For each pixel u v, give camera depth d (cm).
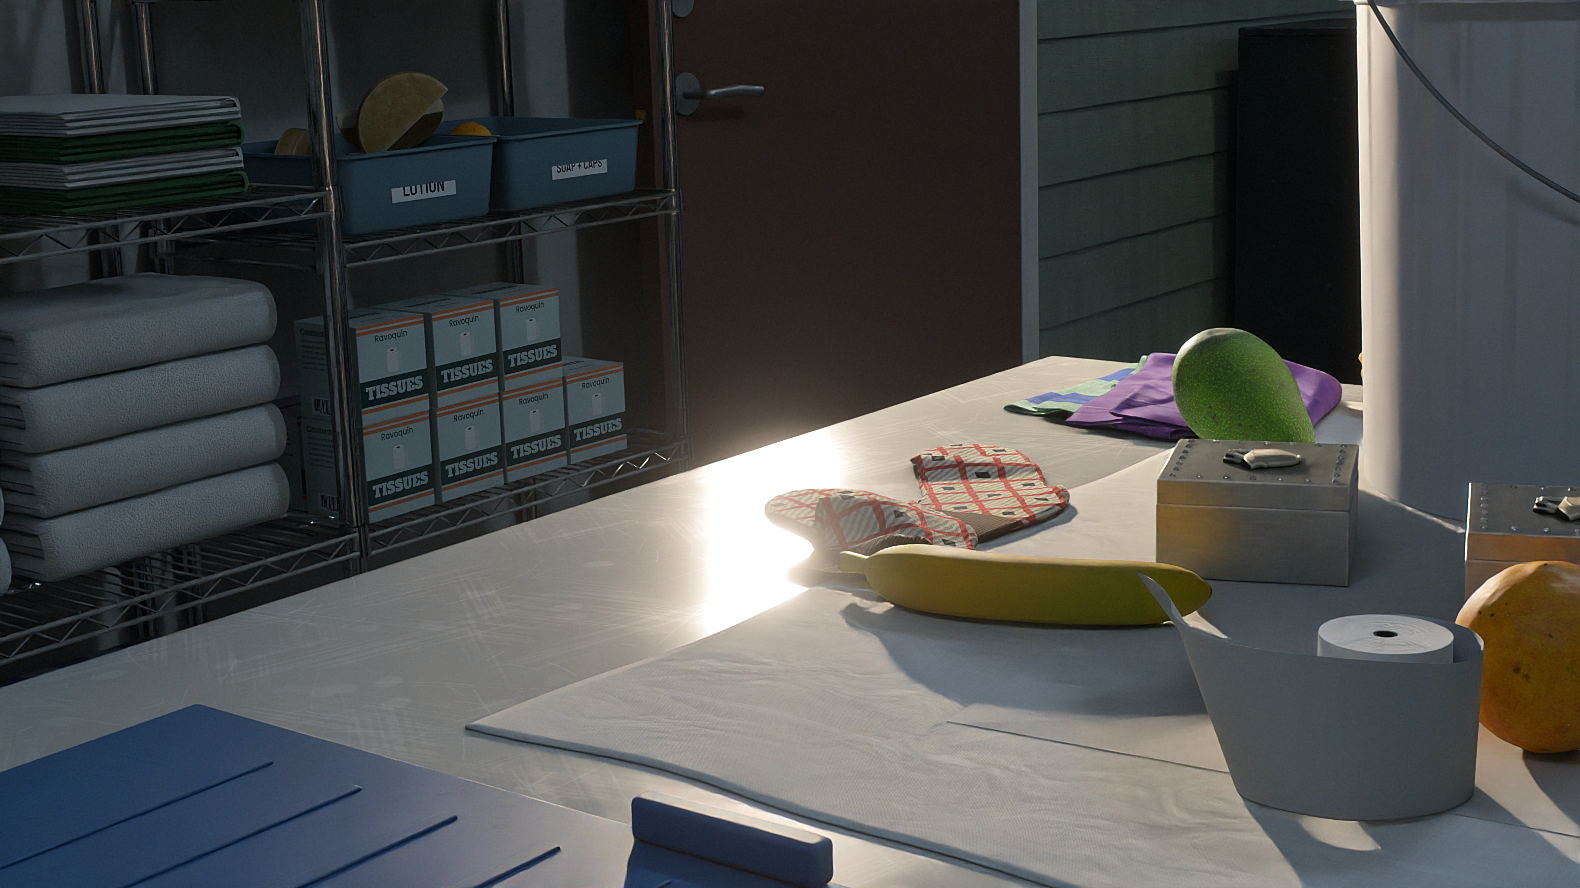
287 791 81.1
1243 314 524.6
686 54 332.3
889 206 373.5
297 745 85.8
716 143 339.6
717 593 106.5
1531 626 79.1
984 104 390.3
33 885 73.4
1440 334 113.5
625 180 307.2
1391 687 75.0
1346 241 505.2
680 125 333.2
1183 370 127.0
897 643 97.7
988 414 145.3
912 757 83.8
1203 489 104.8
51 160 227.3
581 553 114.5
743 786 81.3
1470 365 112.2
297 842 76.3
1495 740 83.5
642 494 126.7
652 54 326.9
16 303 244.9
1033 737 85.5
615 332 358.4
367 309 284.0
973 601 99.3
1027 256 414.5
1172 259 511.6
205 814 79.1
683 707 90.3
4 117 231.7
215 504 252.8
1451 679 75.1
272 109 297.8
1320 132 504.0
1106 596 97.5
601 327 355.5
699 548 114.7
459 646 99.6
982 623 100.2
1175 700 89.1
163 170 236.1
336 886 72.5
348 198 267.6
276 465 261.5
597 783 82.5
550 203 296.1
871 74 365.7
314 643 100.7
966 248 391.4
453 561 113.8
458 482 287.0
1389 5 111.9
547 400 298.8
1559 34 105.3
